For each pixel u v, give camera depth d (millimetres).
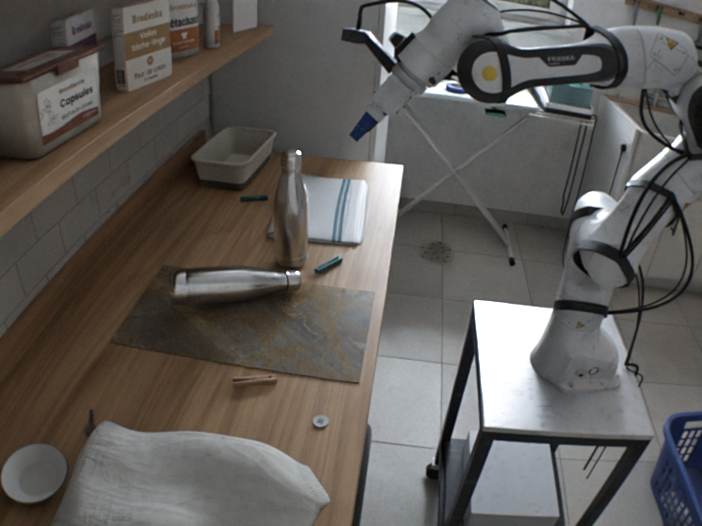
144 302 1025
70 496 577
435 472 1726
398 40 920
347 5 1493
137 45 843
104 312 993
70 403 796
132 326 964
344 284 1119
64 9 860
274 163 1607
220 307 1029
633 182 907
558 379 1107
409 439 1893
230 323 992
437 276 2759
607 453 1841
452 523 1229
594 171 2820
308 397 858
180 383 861
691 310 2621
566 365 1084
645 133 2256
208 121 1721
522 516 1295
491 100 805
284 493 660
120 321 975
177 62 1047
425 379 2150
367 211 1386
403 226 3164
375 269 1170
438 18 842
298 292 1084
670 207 869
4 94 562
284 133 1745
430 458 1825
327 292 1089
